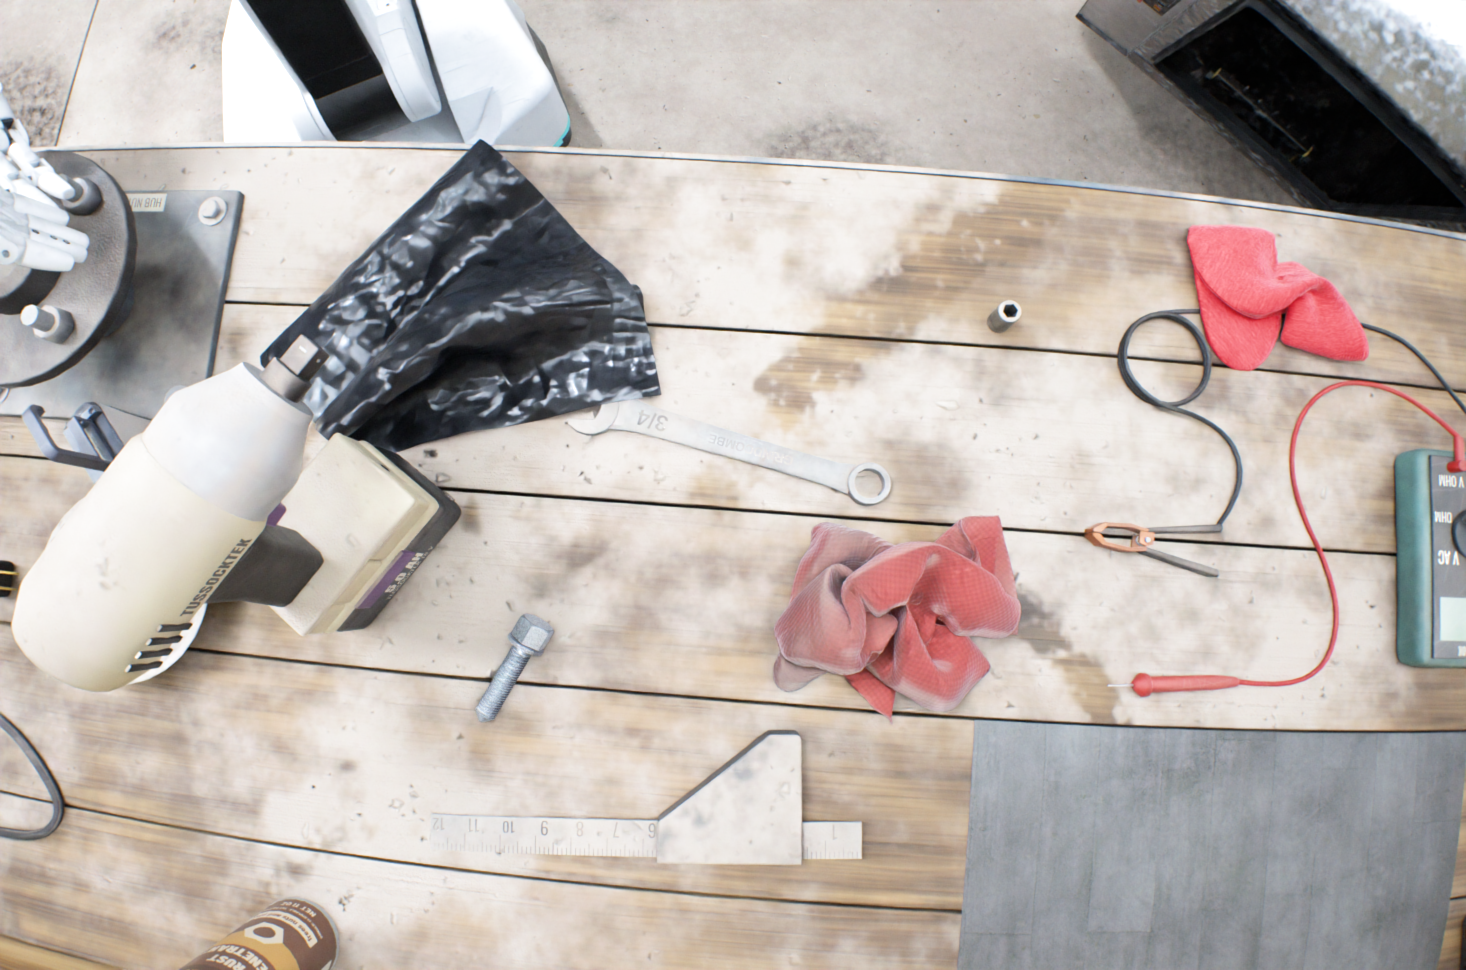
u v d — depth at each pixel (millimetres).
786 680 565
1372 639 572
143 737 592
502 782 581
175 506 333
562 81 1628
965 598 539
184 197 639
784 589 592
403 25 1095
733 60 1622
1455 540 540
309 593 503
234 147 657
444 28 1237
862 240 626
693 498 603
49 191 484
